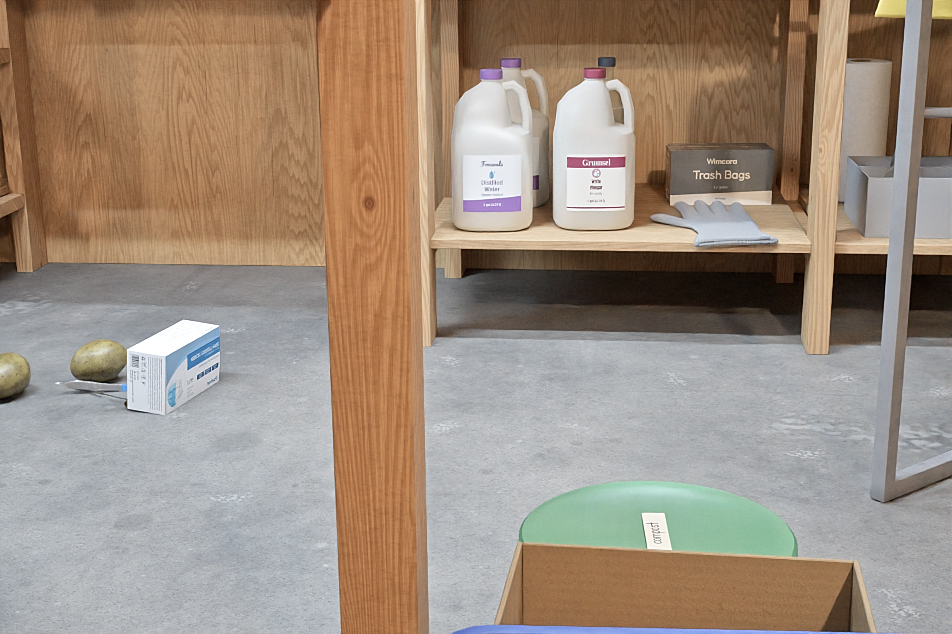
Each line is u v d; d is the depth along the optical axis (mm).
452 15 2900
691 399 2264
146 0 3044
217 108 3095
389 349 1154
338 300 1147
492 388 2327
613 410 2216
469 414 2204
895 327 1784
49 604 1597
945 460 1927
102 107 3120
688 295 2897
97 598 1610
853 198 2618
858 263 3053
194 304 2865
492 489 1910
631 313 2767
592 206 2552
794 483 1921
